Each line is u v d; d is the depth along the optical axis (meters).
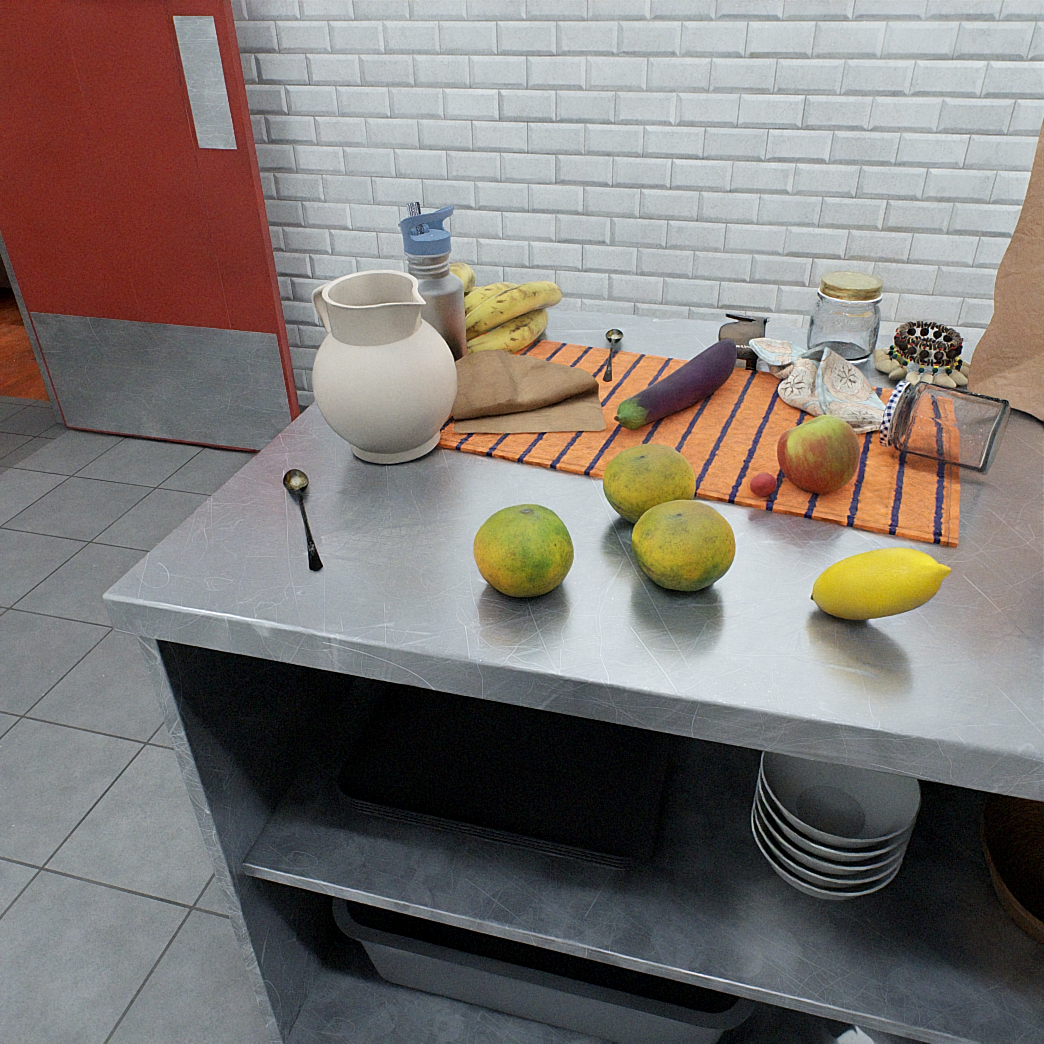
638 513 0.748
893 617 0.670
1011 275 0.922
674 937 0.868
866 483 0.831
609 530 0.777
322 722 1.101
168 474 2.708
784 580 0.711
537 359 1.021
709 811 0.995
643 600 0.692
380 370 0.806
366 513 0.806
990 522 0.779
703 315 2.385
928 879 0.918
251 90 2.383
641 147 2.201
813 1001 0.813
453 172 2.357
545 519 0.678
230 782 0.902
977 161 2.028
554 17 2.099
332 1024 1.134
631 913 0.890
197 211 2.401
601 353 1.112
